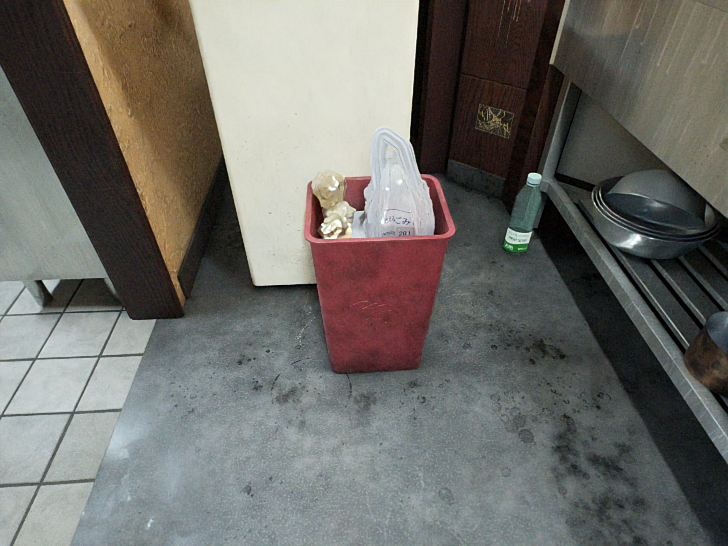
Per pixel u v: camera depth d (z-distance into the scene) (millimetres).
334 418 994
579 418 992
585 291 1288
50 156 891
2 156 928
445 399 1028
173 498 869
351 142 992
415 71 1853
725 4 666
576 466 913
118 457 930
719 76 682
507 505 857
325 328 971
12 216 1023
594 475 899
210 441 955
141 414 1003
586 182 1331
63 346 1147
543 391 1043
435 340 1156
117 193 954
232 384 1060
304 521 838
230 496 871
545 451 936
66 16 740
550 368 1091
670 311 938
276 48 857
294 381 1066
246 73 884
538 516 843
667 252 980
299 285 1310
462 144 1633
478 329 1183
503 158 1556
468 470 907
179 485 887
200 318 1216
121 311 1239
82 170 915
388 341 1001
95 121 850
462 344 1147
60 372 1088
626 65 900
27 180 966
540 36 1278
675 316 927
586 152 1275
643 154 1184
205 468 912
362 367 1066
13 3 718
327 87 910
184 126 1316
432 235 795
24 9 724
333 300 897
